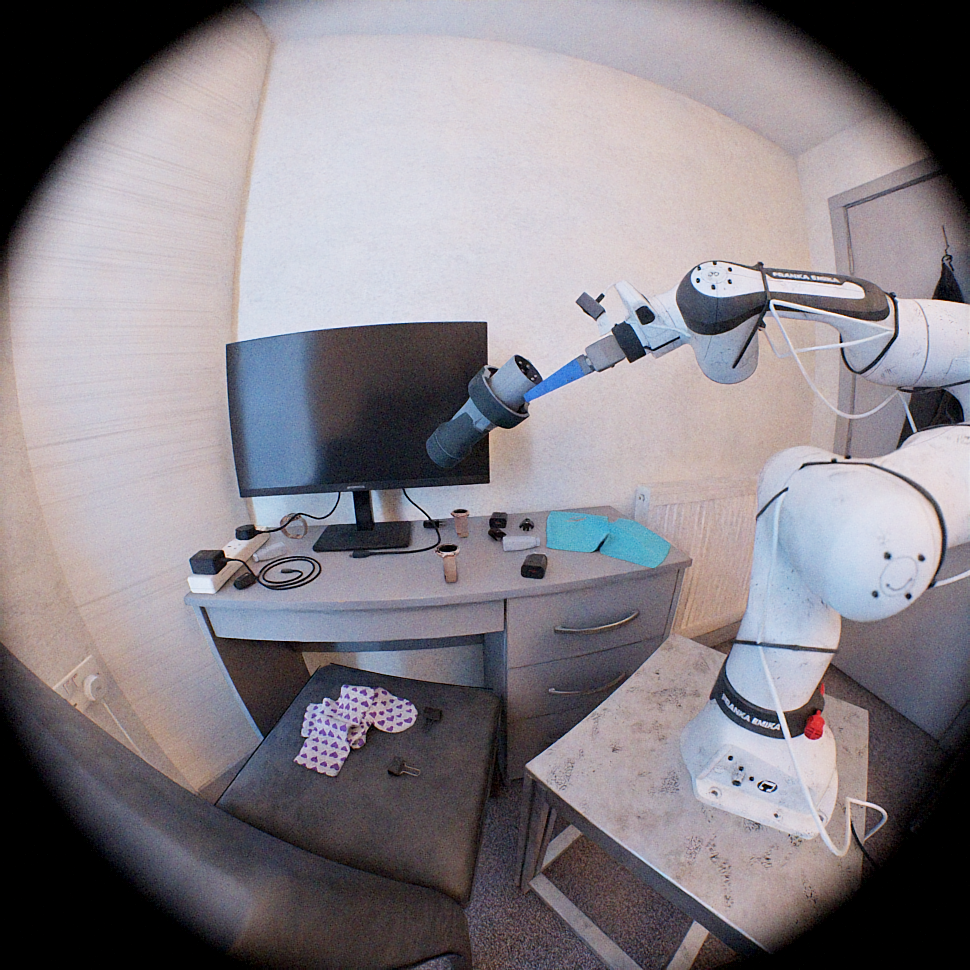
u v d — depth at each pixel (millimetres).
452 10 473
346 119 608
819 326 1032
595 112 713
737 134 787
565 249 827
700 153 795
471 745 513
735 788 246
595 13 466
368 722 526
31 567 292
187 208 471
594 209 807
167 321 518
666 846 211
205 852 59
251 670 626
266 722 620
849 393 943
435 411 732
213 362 648
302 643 884
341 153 640
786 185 872
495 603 606
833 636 212
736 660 281
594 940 306
